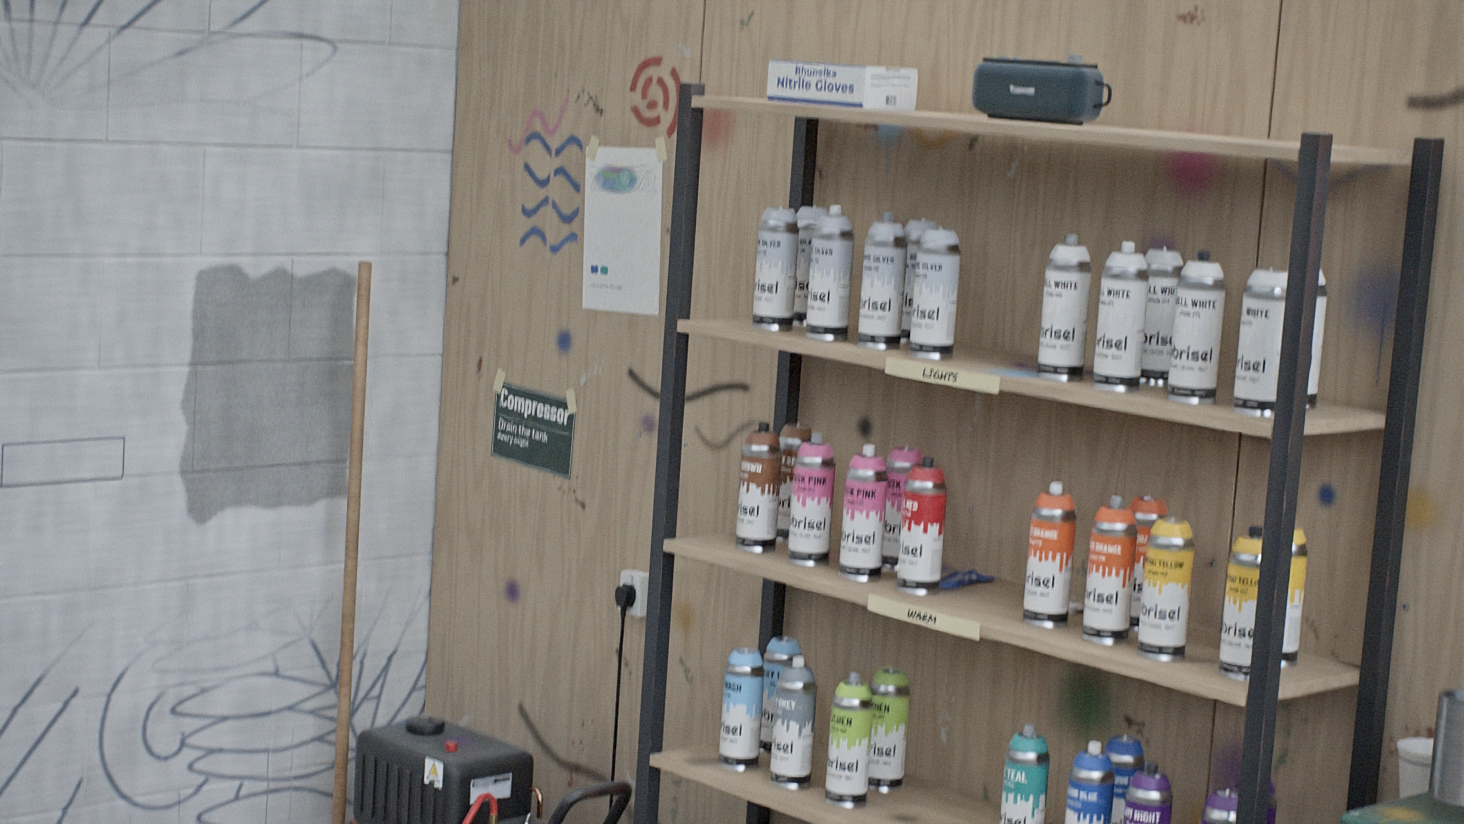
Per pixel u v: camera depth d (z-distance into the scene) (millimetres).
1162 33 3921
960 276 4230
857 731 4107
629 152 4786
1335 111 3713
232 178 4834
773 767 4219
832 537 4431
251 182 4863
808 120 4401
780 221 4183
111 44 4625
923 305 3940
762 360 4566
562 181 4928
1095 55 4013
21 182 4544
